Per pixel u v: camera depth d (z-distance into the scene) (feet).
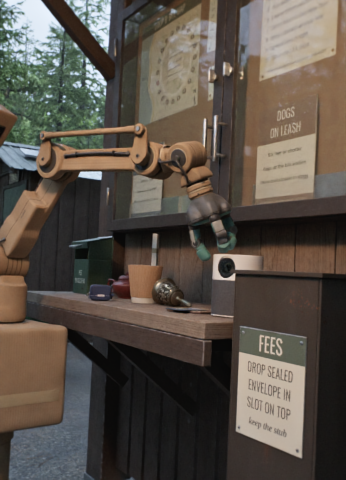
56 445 10.517
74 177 5.211
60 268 23.997
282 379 3.220
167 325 4.096
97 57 7.561
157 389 6.715
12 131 51.034
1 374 4.993
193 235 4.343
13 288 5.438
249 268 4.154
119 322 4.719
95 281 6.628
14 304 5.446
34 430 11.397
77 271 6.828
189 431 6.124
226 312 4.157
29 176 23.479
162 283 5.235
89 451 7.705
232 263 4.166
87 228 24.656
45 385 5.270
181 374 6.383
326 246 4.645
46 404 5.277
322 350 3.030
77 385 15.881
